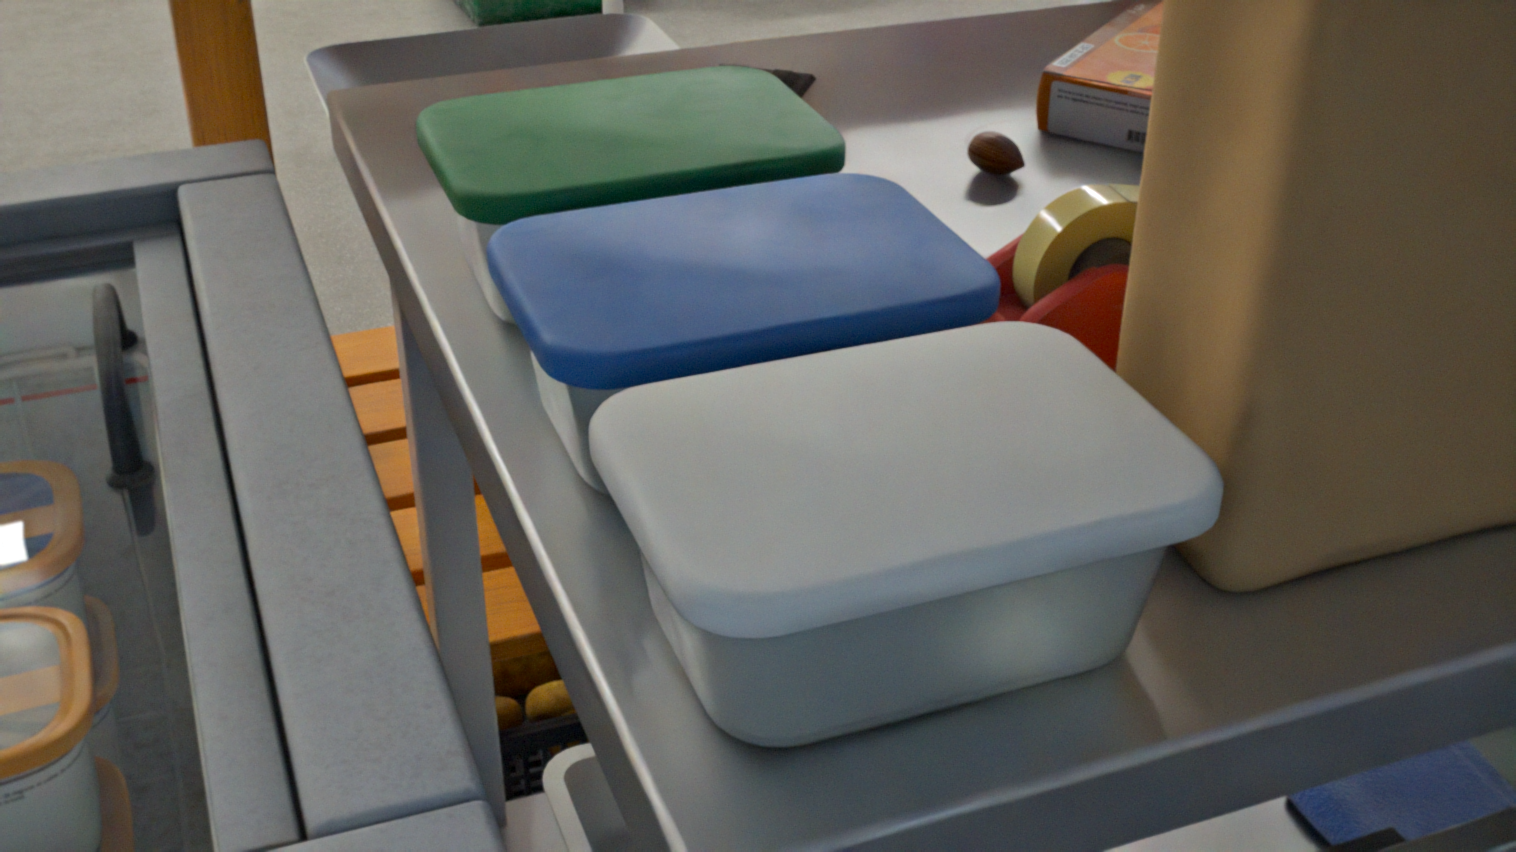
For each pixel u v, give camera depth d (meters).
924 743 0.510
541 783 1.762
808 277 0.619
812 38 1.089
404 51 1.597
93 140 3.351
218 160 0.958
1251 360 0.528
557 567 0.587
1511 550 0.599
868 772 0.499
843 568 0.463
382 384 1.702
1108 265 0.683
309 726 0.544
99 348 0.726
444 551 1.129
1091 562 0.487
